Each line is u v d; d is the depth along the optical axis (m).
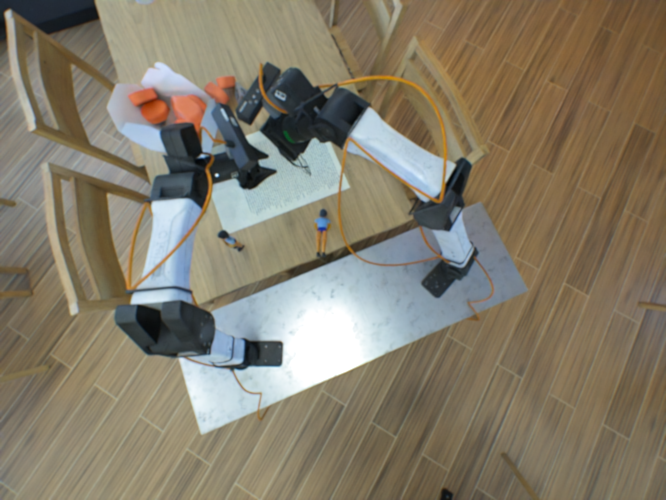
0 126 1.721
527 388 1.472
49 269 1.565
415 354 1.498
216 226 0.847
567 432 1.435
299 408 1.445
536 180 1.685
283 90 0.457
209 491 1.374
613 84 1.810
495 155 1.712
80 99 1.759
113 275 0.869
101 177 1.666
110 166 1.679
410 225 1.628
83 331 1.506
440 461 1.406
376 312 0.814
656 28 1.891
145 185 1.660
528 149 1.721
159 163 0.883
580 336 1.522
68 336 1.501
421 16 1.894
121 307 0.377
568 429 1.438
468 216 0.869
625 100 1.789
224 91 0.931
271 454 1.406
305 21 0.984
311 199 0.865
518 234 1.623
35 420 1.426
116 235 1.603
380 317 0.812
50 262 1.572
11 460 1.392
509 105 1.776
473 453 1.414
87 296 1.540
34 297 1.536
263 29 0.977
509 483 1.391
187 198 0.453
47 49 0.963
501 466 1.404
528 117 1.761
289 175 0.878
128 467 1.390
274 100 0.534
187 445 1.410
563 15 1.905
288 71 0.460
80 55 1.817
